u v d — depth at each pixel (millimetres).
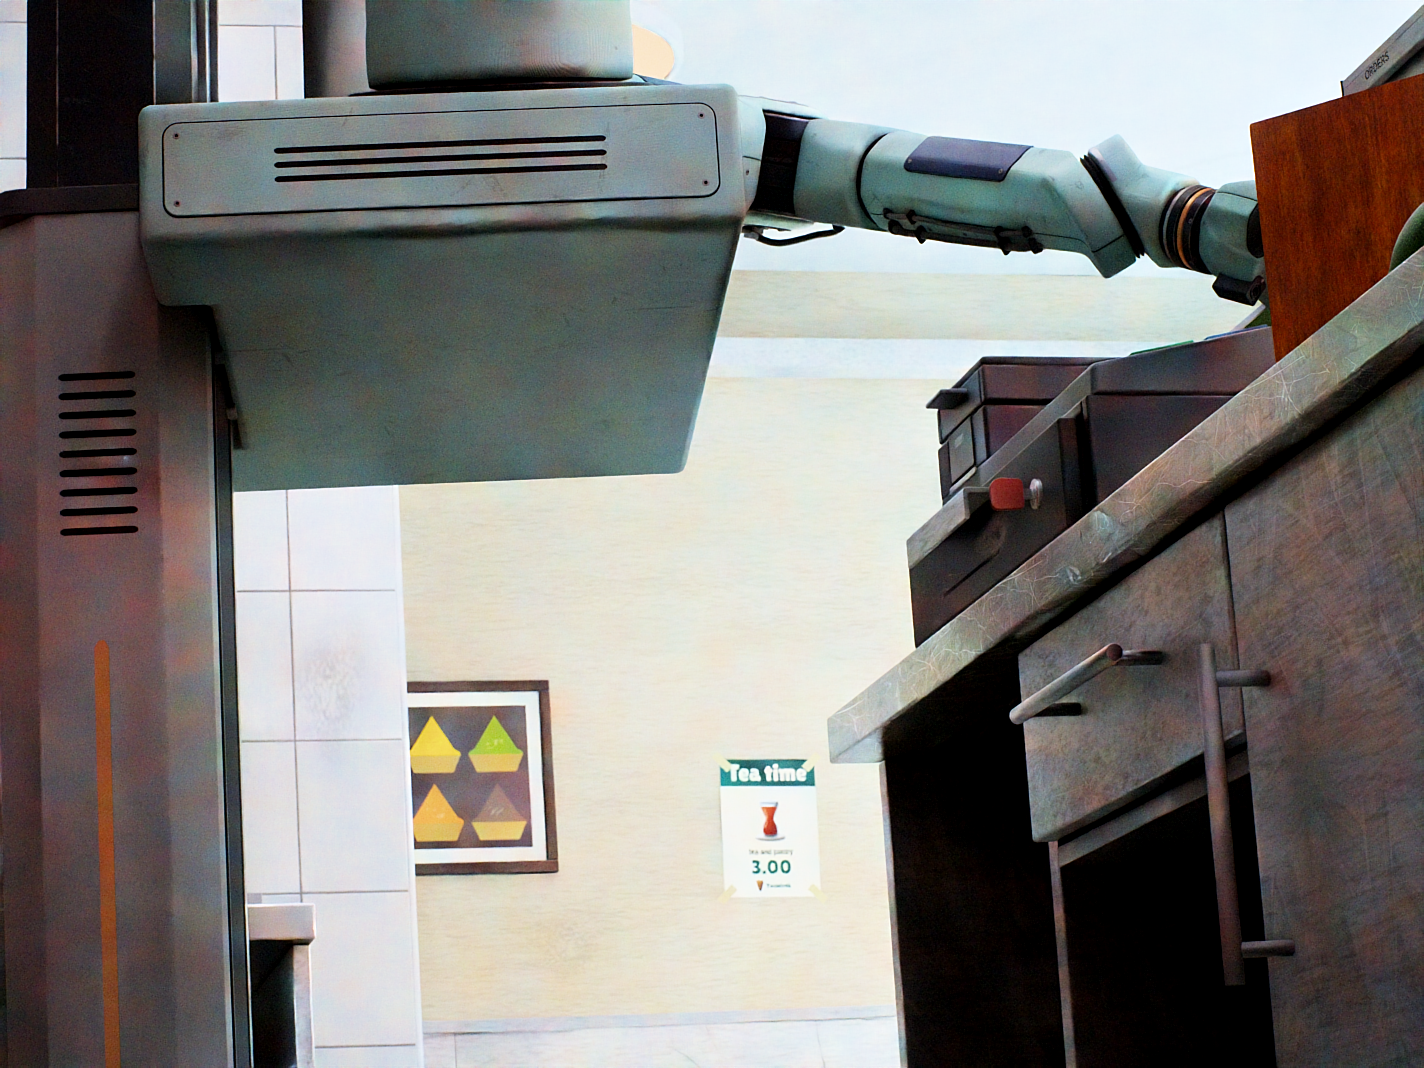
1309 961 1914
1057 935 2403
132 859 1785
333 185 1767
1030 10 6157
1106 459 2319
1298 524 1931
